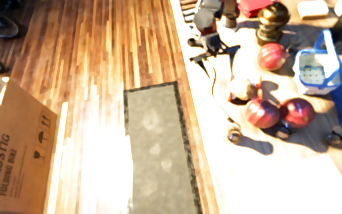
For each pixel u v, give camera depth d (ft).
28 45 9.056
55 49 8.708
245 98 3.016
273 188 2.622
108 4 9.790
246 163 2.810
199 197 5.276
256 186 2.658
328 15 3.924
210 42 2.192
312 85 2.867
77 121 6.840
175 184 5.486
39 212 5.467
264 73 3.473
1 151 4.728
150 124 6.435
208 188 5.353
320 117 2.991
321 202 2.486
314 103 3.105
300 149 2.811
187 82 7.051
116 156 6.084
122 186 5.647
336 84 2.787
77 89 7.504
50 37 9.135
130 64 7.773
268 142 2.910
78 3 10.138
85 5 9.983
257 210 2.528
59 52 8.586
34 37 9.275
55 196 5.740
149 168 5.780
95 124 6.699
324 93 3.052
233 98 3.189
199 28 2.273
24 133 5.493
